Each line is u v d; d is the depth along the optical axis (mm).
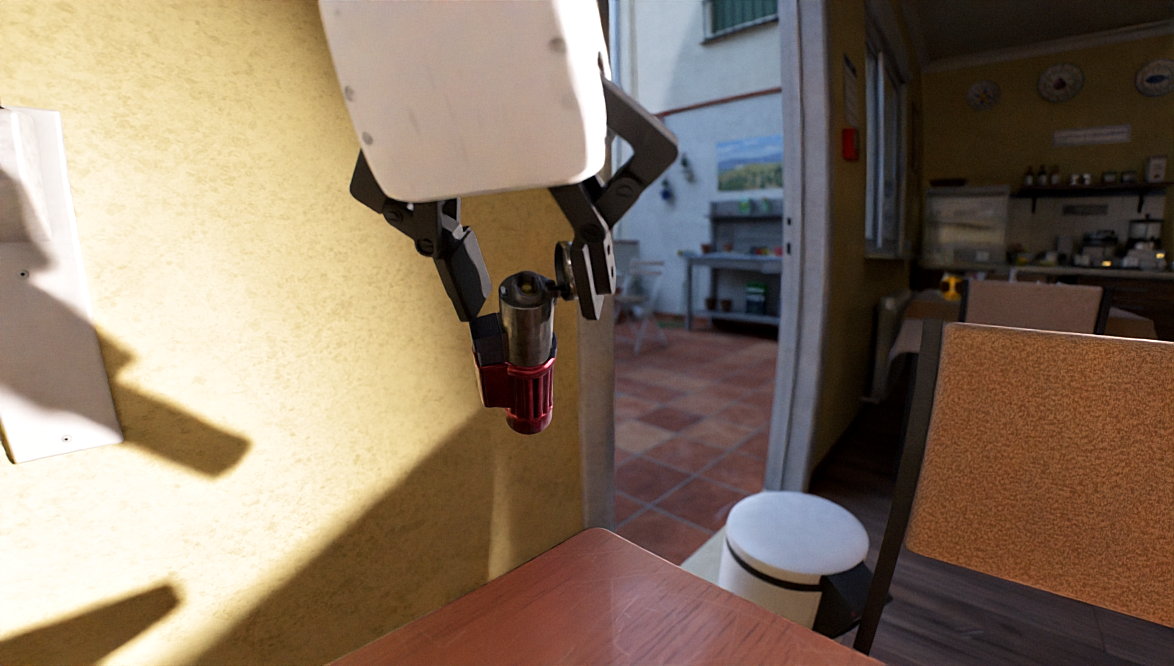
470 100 138
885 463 1736
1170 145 2231
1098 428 291
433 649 163
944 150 3302
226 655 316
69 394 232
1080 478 298
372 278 392
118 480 258
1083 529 294
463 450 488
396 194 172
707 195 5148
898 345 1448
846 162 1473
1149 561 261
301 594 364
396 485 432
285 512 351
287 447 350
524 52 126
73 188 224
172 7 244
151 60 243
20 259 207
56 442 228
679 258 5590
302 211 337
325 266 358
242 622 326
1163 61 2154
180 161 267
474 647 166
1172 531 253
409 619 453
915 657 811
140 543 270
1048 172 2785
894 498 412
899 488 410
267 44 293
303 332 352
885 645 856
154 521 276
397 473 432
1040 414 321
